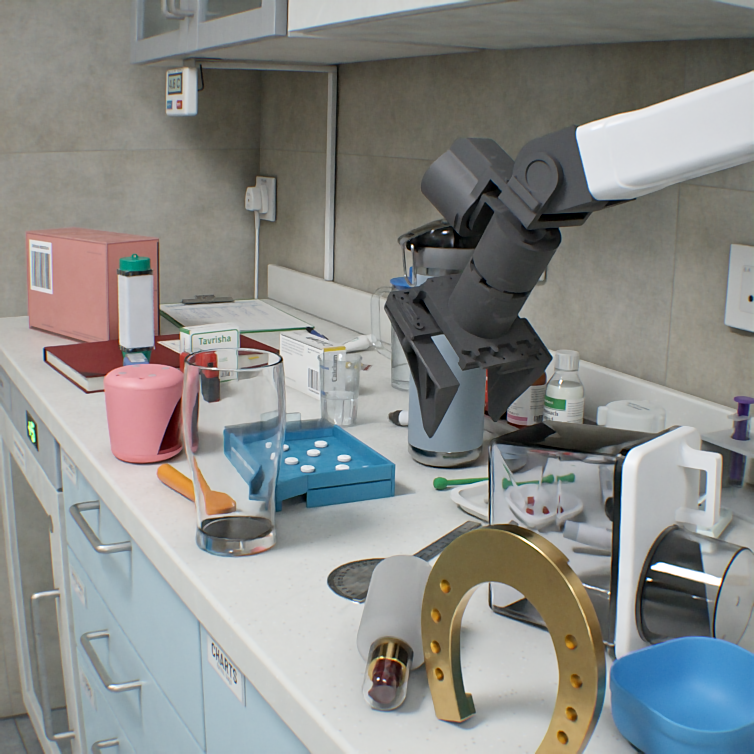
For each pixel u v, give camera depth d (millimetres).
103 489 1039
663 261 1155
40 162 1923
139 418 1045
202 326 1358
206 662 858
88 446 1119
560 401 1135
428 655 609
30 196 1927
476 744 583
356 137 1766
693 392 1132
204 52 1542
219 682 833
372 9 1040
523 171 761
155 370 1079
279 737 725
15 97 1870
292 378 1389
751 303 1031
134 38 1798
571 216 810
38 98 1893
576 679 529
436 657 603
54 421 1242
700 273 1106
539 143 756
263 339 1709
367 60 1687
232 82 2077
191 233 2106
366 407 1312
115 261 1564
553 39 1187
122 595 1101
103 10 1914
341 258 1855
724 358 1086
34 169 1920
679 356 1147
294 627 725
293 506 963
